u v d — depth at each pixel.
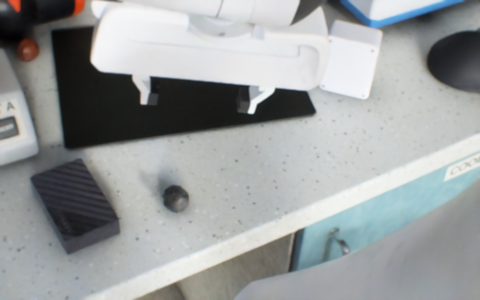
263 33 0.622
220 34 0.628
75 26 1.057
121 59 0.643
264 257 1.079
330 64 0.956
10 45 1.022
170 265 0.788
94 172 0.870
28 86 0.966
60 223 0.785
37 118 0.926
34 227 0.810
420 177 1.004
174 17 0.613
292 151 0.910
